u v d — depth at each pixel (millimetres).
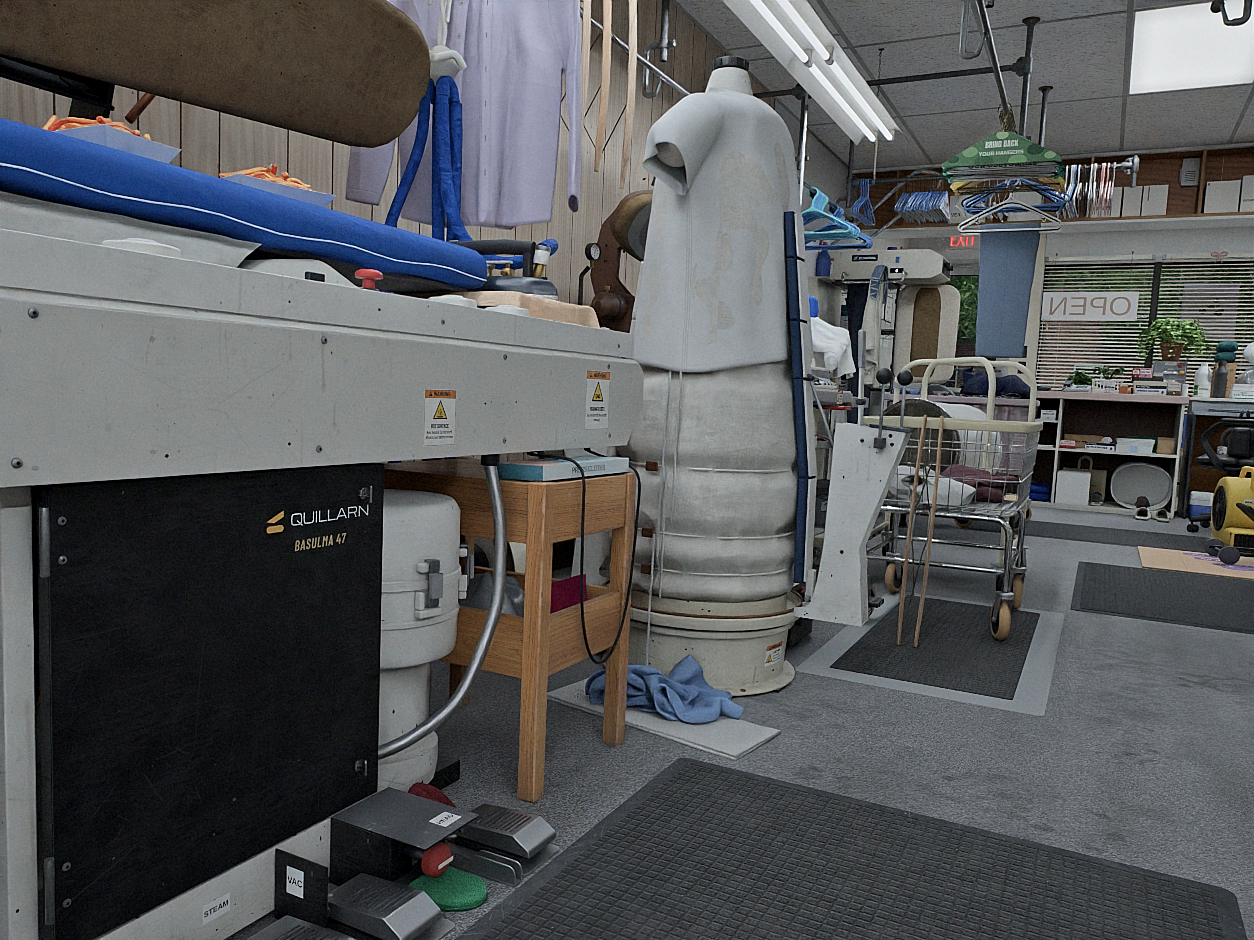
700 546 2169
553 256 3454
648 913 1270
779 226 2209
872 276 5442
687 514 2167
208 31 1588
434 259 1721
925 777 1791
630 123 2823
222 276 1045
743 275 2156
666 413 2165
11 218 1060
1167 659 2738
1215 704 2329
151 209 1184
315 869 1180
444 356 1388
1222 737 2091
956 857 1467
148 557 1017
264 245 1386
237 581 1126
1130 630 3083
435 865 1276
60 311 877
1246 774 1880
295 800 1241
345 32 1797
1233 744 2049
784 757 1858
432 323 1374
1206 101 5131
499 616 1544
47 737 943
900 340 5896
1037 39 4381
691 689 2095
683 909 1284
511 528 1590
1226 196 5946
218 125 2141
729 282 2151
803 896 1331
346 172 2504
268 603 1171
